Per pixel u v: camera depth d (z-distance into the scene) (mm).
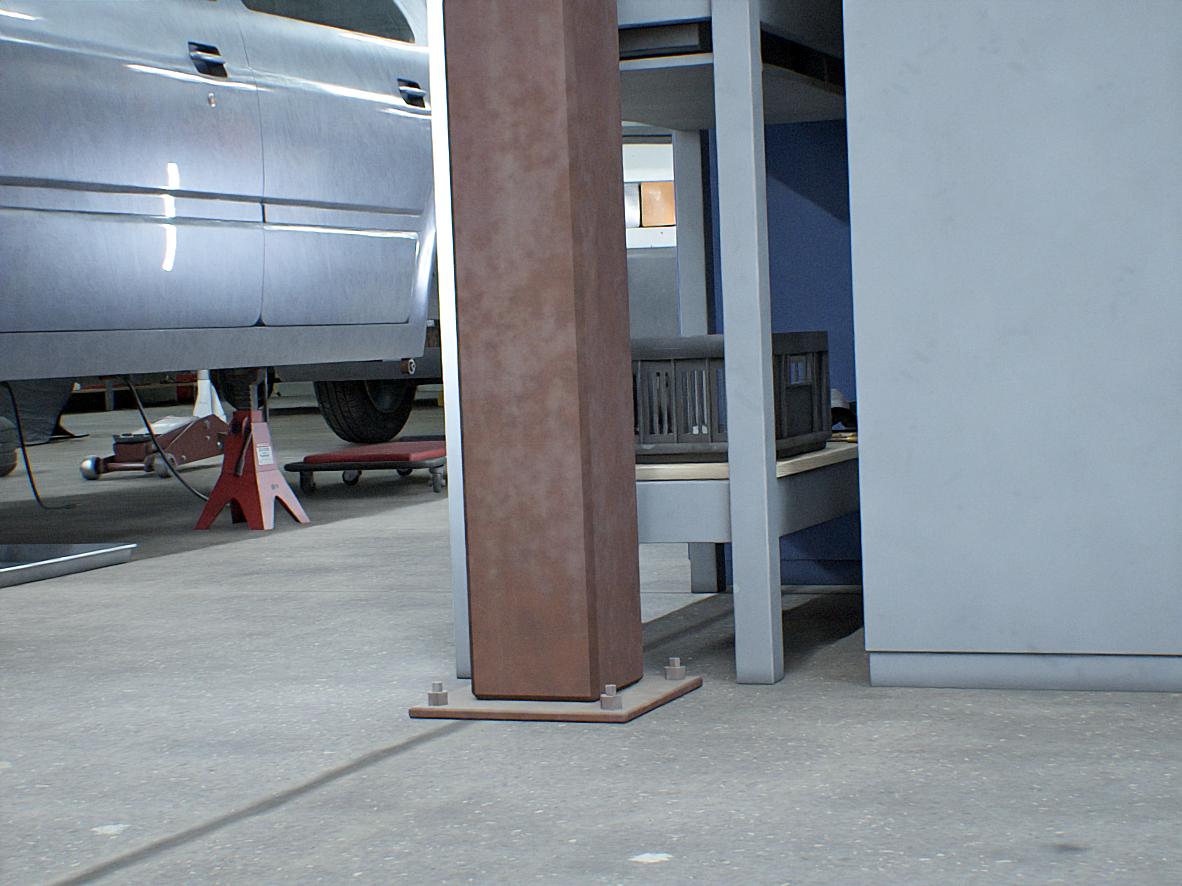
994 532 2492
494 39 2439
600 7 2489
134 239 4300
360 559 4315
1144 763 2060
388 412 9367
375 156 5218
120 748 2356
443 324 2720
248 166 4684
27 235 3987
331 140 5024
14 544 4988
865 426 2537
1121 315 2429
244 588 3878
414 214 5424
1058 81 2438
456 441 2723
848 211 3518
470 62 2451
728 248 2586
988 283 2478
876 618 2546
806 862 1733
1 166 3912
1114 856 1712
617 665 2497
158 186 4371
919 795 1961
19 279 3975
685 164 3502
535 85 2425
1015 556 2485
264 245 4755
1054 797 1930
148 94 4347
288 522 5296
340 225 5064
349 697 2634
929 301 2503
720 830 1856
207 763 2250
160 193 4391
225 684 2776
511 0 2429
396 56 5426
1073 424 2454
